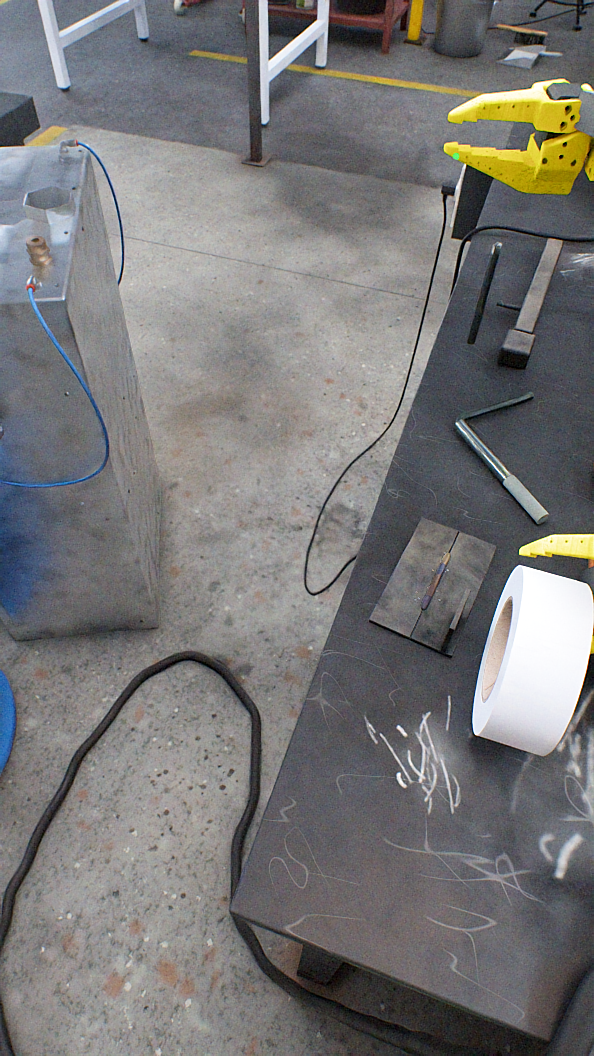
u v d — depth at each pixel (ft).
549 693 1.283
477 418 2.238
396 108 10.882
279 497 5.678
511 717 1.322
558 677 1.278
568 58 12.487
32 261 2.862
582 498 2.026
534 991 1.260
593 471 2.097
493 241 2.949
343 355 6.885
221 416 6.285
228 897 3.813
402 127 10.423
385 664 1.673
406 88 11.423
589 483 2.065
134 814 4.081
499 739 1.394
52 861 3.911
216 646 4.796
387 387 6.586
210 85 11.346
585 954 1.298
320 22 11.236
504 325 2.565
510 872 1.385
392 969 1.277
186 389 6.513
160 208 8.707
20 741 4.346
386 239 8.328
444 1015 3.494
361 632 1.728
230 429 6.179
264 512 5.573
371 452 6.028
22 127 5.924
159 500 5.593
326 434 6.161
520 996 1.255
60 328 2.840
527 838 1.427
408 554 1.868
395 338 7.079
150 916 3.747
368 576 1.836
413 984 1.264
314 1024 3.460
